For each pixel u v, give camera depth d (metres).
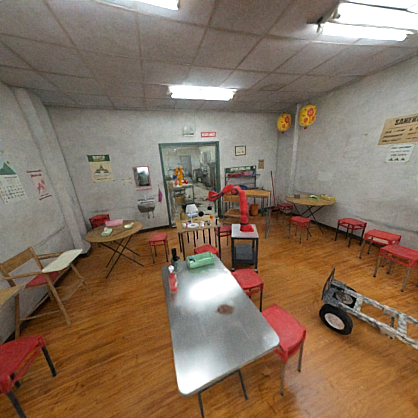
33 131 2.686
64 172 3.087
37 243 2.387
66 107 3.284
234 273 1.958
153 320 1.958
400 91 2.624
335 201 3.378
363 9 1.530
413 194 2.627
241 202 2.463
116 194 3.966
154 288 2.446
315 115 3.450
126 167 3.877
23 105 2.587
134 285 2.533
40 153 2.777
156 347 1.680
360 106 3.045
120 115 3.573
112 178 3.846
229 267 2.796
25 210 2.282
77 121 3.384
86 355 1.681
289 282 2.383
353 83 3.105
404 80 2.584
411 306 1.992
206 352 0.942
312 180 4.088
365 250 3.023
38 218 2.479
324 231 3.795
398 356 1.552
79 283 2.202
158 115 3.795
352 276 2.435
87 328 1.938
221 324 1.089
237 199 3.670
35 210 2.449
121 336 1.813
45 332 1.956
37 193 2.544
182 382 0.833
